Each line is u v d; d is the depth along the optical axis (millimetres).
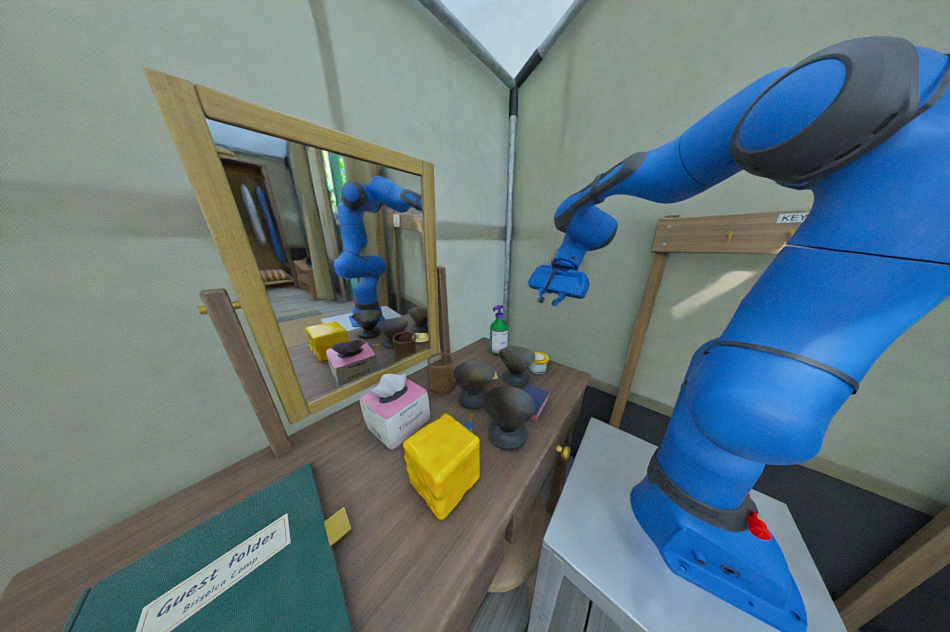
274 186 351
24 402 298
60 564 297
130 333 344
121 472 369
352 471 417
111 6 284
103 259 315
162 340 369
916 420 507
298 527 319
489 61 720
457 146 753
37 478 318
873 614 584
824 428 213
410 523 339
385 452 455
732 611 321
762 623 311
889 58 175
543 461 453
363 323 529
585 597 735
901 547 541
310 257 413
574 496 469
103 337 329
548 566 424
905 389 507
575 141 799
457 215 816
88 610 247
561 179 863
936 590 542
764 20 497
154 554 292
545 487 1067
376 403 471
